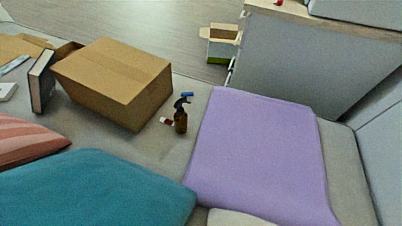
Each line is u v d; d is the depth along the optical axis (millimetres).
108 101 555
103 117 675
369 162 662
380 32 616
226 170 563
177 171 574
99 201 323
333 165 635
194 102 760
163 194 408
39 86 567
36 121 642
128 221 304
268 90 950
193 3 2464
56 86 753
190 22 2119
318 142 659
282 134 670
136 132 633
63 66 596
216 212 470
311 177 572
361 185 612
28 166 380
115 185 370
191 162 575
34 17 1875
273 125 693
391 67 687
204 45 1839
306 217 470
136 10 2190
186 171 570
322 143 687
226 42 1415
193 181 520
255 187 533
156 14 2171
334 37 672
